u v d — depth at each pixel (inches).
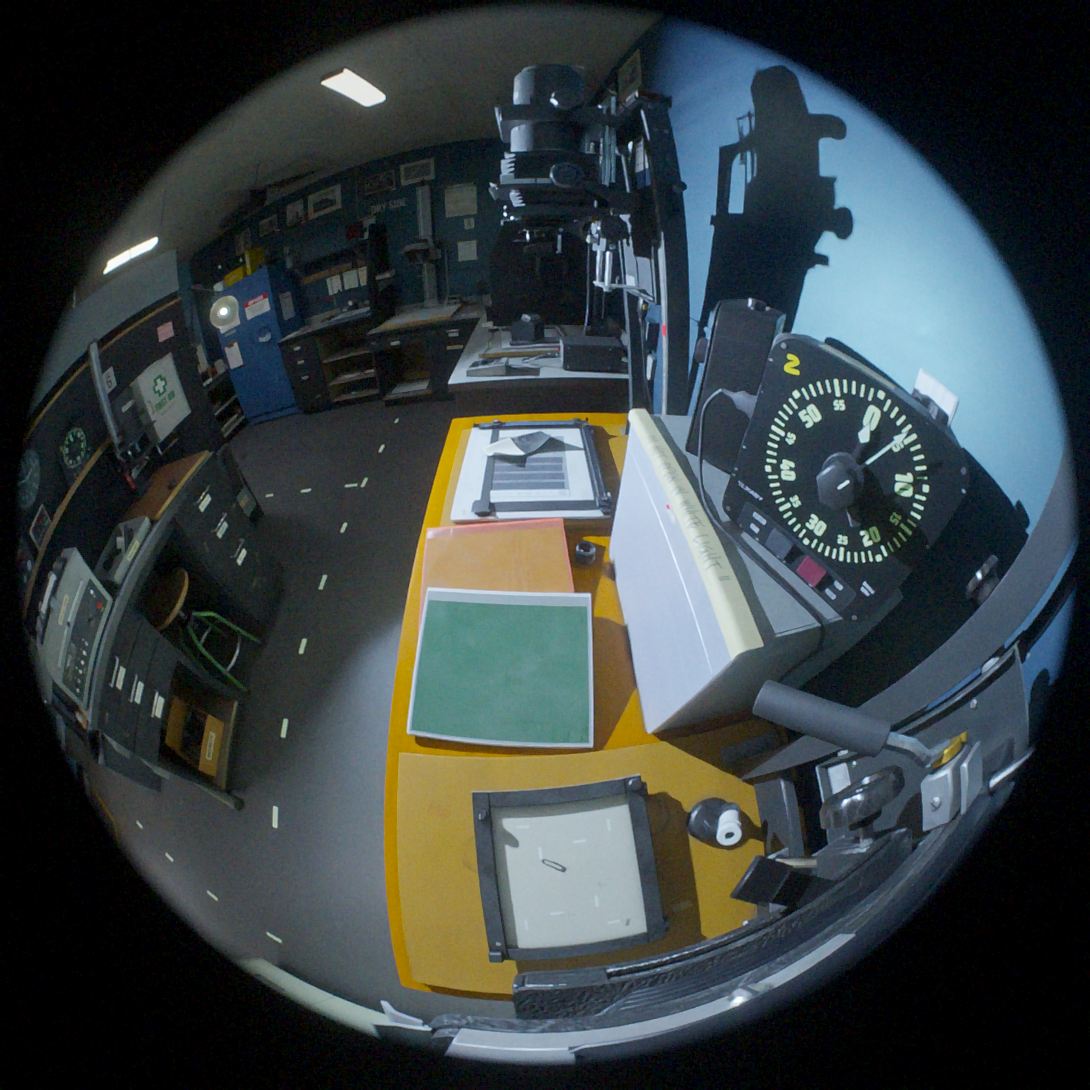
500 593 24.23
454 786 16.07
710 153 15.62
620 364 45.22
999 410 3.39
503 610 23.52
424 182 71.55
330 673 48.53
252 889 15.58
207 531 36.57
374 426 105.25
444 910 10.16
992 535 4.87
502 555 27.74
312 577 62.31
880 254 7.02
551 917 9.94
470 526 29.38
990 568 2.72
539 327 53.30
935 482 5.37
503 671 21.13
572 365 45.37
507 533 29.01
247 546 46.96
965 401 5.50
